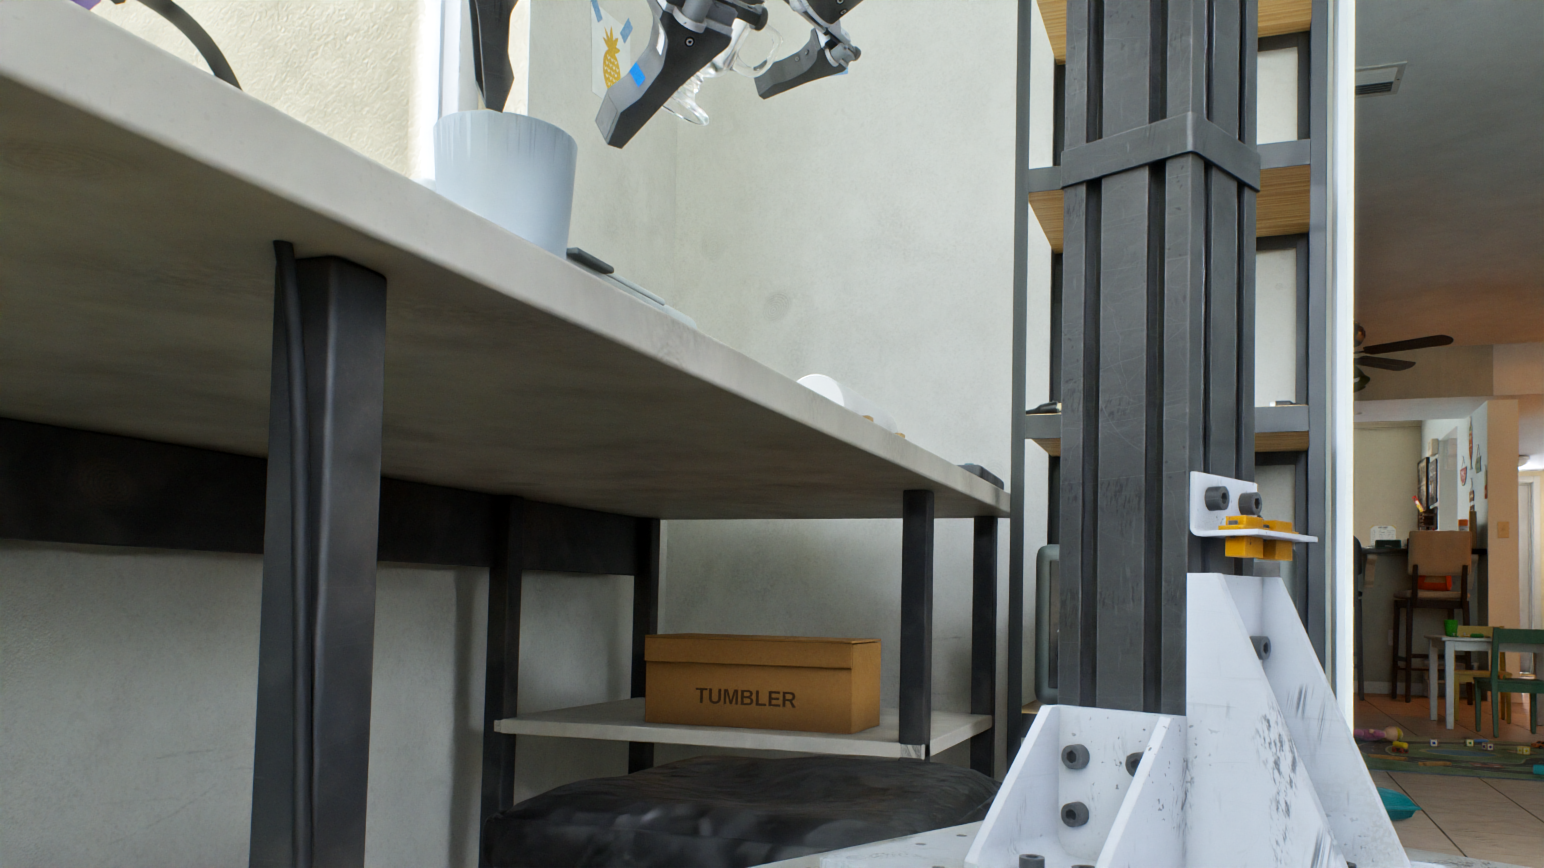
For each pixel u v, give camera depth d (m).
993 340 1.849
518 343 0.584
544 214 0.648
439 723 1.448
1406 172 4.897
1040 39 1.849
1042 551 1.476
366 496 0.452
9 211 0.398
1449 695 5.997
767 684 1.379
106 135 0.329
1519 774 4.306
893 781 0.859
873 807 0.764
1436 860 0.566
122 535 0.973
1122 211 0.488
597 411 0.790
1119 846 0.419
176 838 1.094
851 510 1.589
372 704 1.336
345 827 0.443
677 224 2.045
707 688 1.403
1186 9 0.472
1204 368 0.482
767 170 1.993
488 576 1.540
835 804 0.792
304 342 0.439
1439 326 7.490
